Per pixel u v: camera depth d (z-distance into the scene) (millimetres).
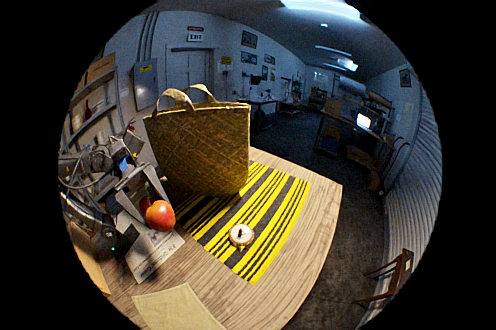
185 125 293
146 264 218
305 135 3161
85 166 89
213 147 332
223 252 310
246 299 200
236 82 2481
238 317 150
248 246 327
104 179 826
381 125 2014
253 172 589
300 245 327
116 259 162
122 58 416
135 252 234
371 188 1575
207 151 341
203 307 162
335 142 2329
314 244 323
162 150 360
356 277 599
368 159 1923
